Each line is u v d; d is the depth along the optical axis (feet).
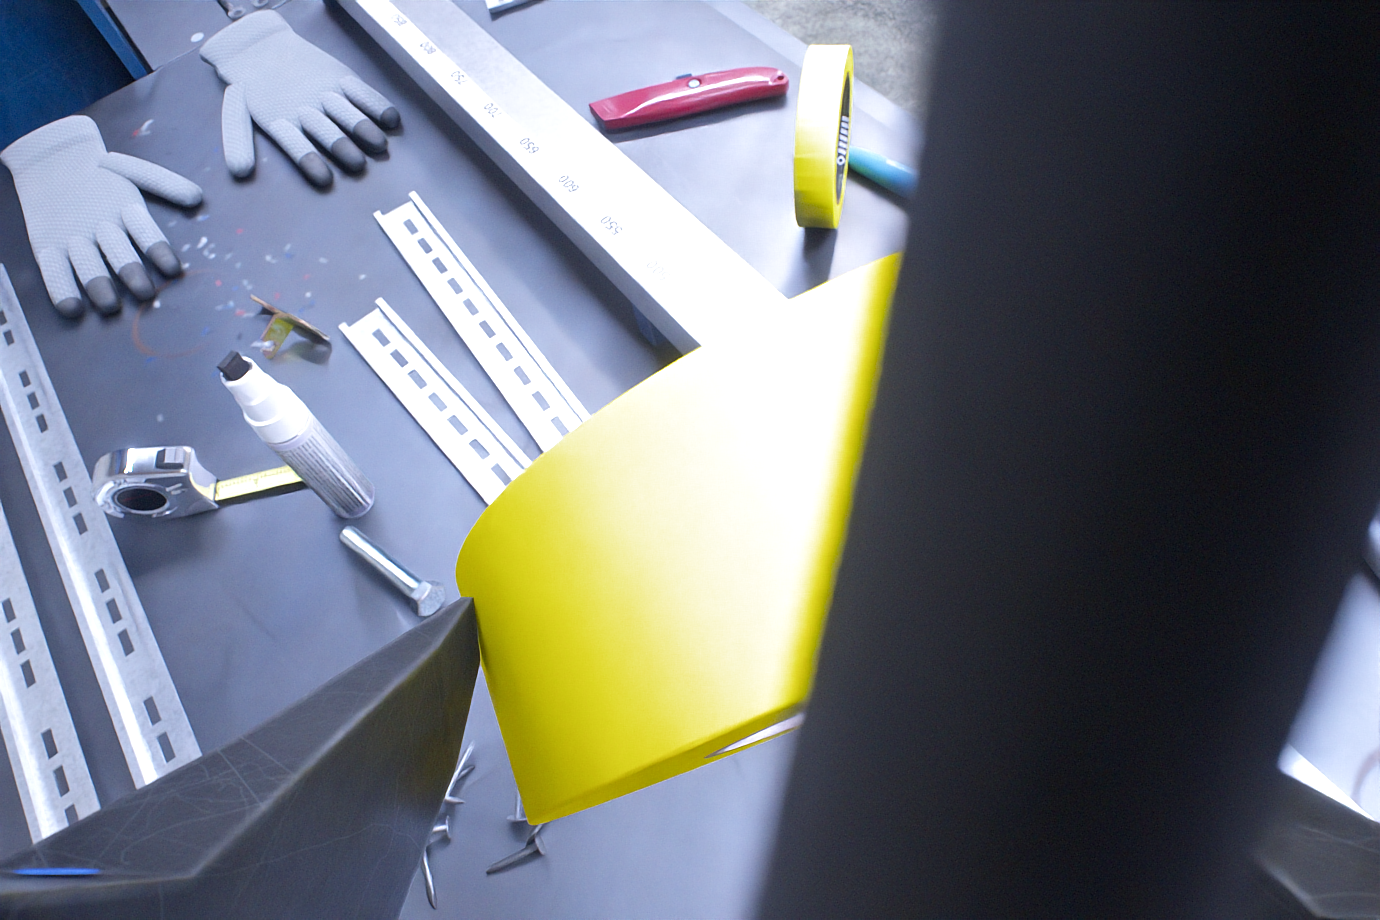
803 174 1.842
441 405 1.984
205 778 0.274
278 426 1.583
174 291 2.290
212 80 2.738
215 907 0.241
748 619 0.294
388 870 0.332
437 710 0.363
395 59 2.472
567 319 2.058
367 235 2.294
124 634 1.804
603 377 1.960
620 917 1.419
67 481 2.020
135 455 1.803
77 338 2.253
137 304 2.284
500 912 1.447
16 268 2.422
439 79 2.232
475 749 1.587
